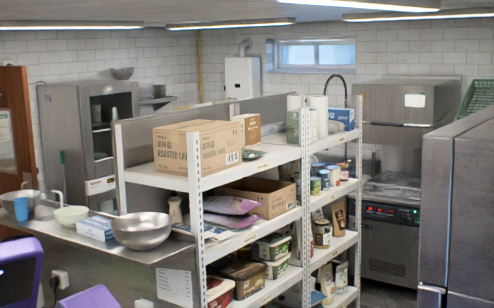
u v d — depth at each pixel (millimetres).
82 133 4463
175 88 6086
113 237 2298
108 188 4705
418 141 4304
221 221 2597
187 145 2201
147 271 2435
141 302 2441
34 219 2598
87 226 2334
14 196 2777
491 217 1040
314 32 5451
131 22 4003
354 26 5196
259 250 2858
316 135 3011
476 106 4415
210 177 2291
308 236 2973
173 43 6001
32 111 4728
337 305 3352
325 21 5361
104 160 4646
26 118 3752
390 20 4984
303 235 2930
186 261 2210
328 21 5343
